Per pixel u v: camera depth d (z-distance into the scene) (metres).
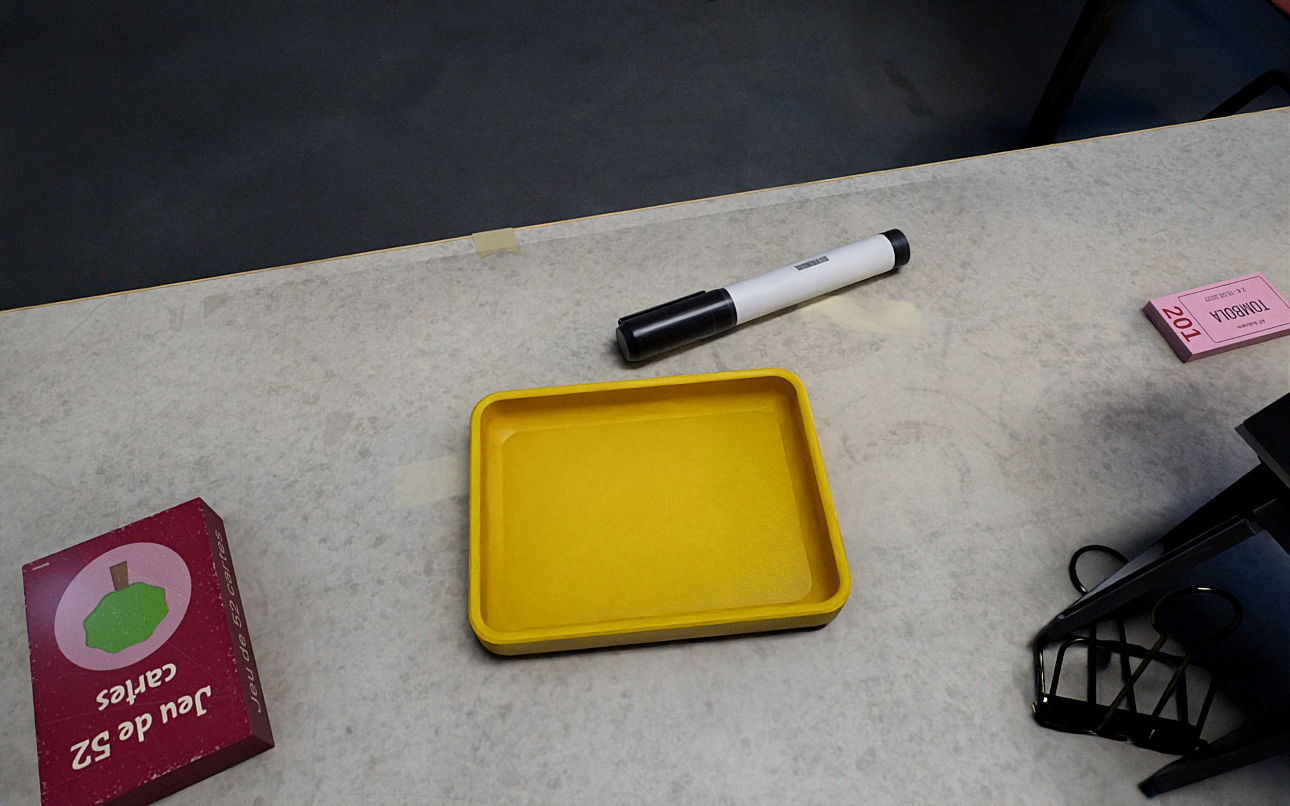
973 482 0.330
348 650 0.301
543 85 1.617
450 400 0.356
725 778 0.275
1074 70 1.179
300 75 1.651
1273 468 0.240
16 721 0.290
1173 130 0.433
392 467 0.339
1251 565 0.310
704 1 1.749
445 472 0.338
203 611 0.289
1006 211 0.406
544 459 0.335
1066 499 0.325
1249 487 0.287
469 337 0.373
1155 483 0.328
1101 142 0.430
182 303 0.387
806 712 0.286
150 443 0.348
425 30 1.718
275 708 0.290
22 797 0.277
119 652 0.282
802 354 0.364
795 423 0.336
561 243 0.401
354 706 0.290
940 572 0.311
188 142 1.554
